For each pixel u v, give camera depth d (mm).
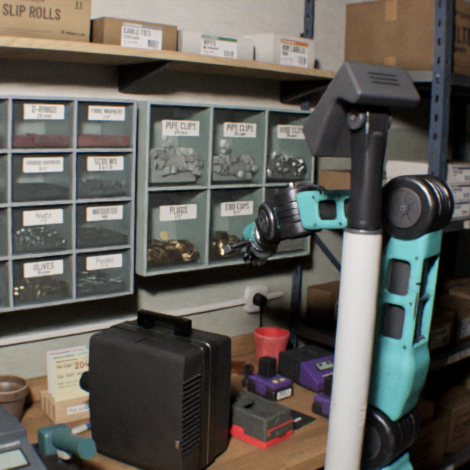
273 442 1451
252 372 1909
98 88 1636
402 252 1013
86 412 1543
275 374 1751
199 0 1788
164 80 1757
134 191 1554
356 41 1949
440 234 1031
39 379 1618
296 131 1889
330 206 1106
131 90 1697
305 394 1756
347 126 893
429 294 1061
